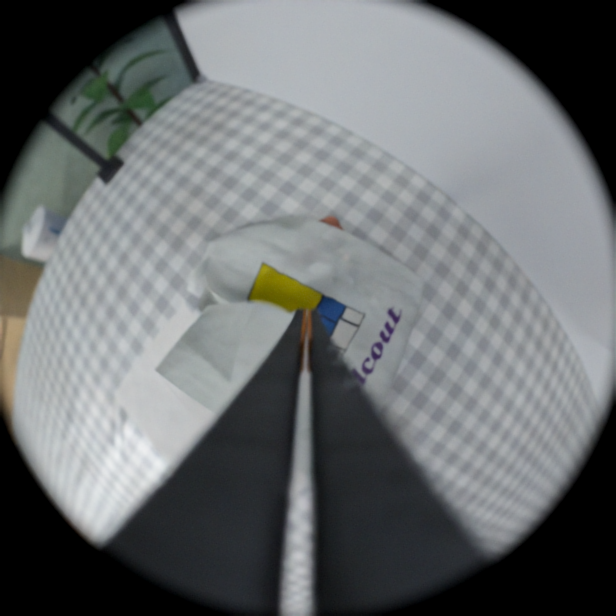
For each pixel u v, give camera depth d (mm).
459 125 179
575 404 240
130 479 261
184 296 289
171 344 282
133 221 306
